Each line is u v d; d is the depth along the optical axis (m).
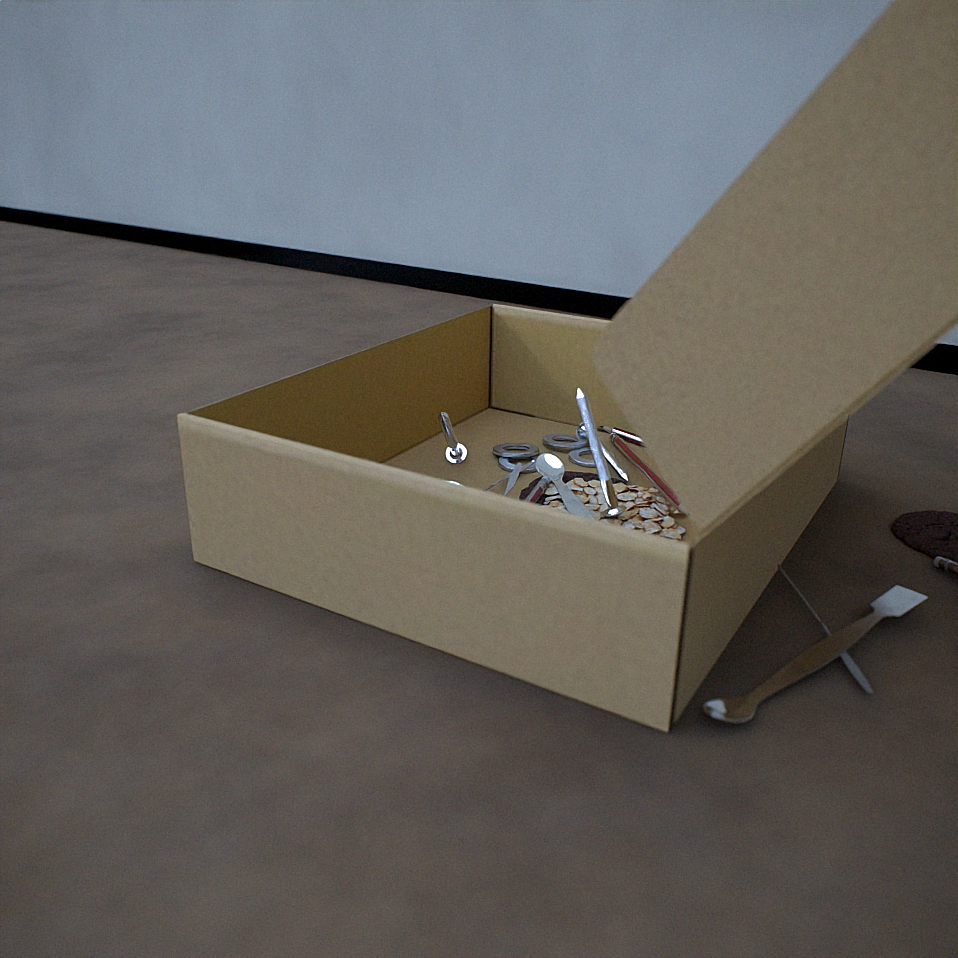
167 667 0.477
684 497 0.398
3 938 0.326
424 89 1.249
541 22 1.127
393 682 0.468
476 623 0.474
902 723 0.444
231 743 0.424
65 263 1.493
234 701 0.452
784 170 0.334
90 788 0.396
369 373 0.692
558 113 1.151
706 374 0.375
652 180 1.110
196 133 1.518
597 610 0.432
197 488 0.556
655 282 0.373
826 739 0.432
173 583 0.557
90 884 0.349
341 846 0.368
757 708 0.453
